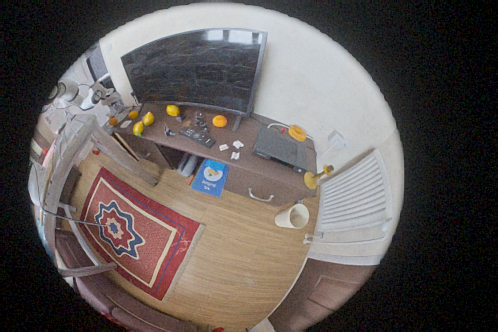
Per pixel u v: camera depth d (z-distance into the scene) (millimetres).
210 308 429
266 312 358
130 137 578
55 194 125
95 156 1007
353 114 227
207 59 261
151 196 826
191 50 224
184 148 463
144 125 489
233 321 327
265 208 800
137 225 717
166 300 438
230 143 476
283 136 452
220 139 484
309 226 719
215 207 805
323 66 145
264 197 654
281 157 403
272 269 592
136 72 331
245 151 460
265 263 620
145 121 486
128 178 885
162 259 622
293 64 228
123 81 510
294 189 413
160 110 596
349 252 235
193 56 253
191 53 239
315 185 391
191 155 761
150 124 523
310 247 628
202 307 433
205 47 207
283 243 680
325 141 493
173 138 488
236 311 404
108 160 972
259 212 788
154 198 820
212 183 774
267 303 424
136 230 700
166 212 775
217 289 532
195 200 823
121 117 620
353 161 437
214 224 755
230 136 493
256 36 120
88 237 581
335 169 611
